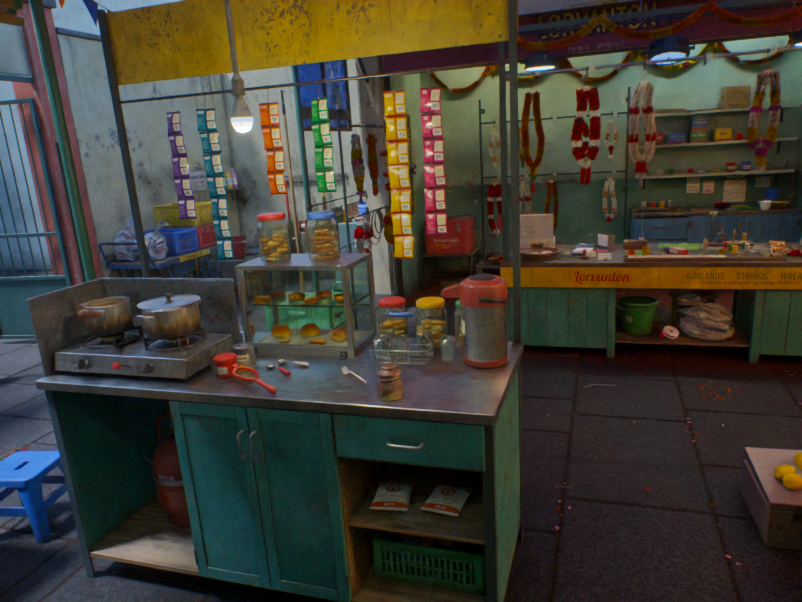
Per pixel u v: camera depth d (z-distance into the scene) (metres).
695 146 6.243
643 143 6.382
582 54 5.046
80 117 5.598
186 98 7.008
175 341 2.239
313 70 5.059
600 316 4.458
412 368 2.125
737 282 4.100
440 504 2.038
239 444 1.992
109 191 5.944
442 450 1.810
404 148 2.247
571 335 4.561
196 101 7.180
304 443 1.959
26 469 2.772
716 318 4.313
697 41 4.778
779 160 6.053
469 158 6.966
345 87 5.682
